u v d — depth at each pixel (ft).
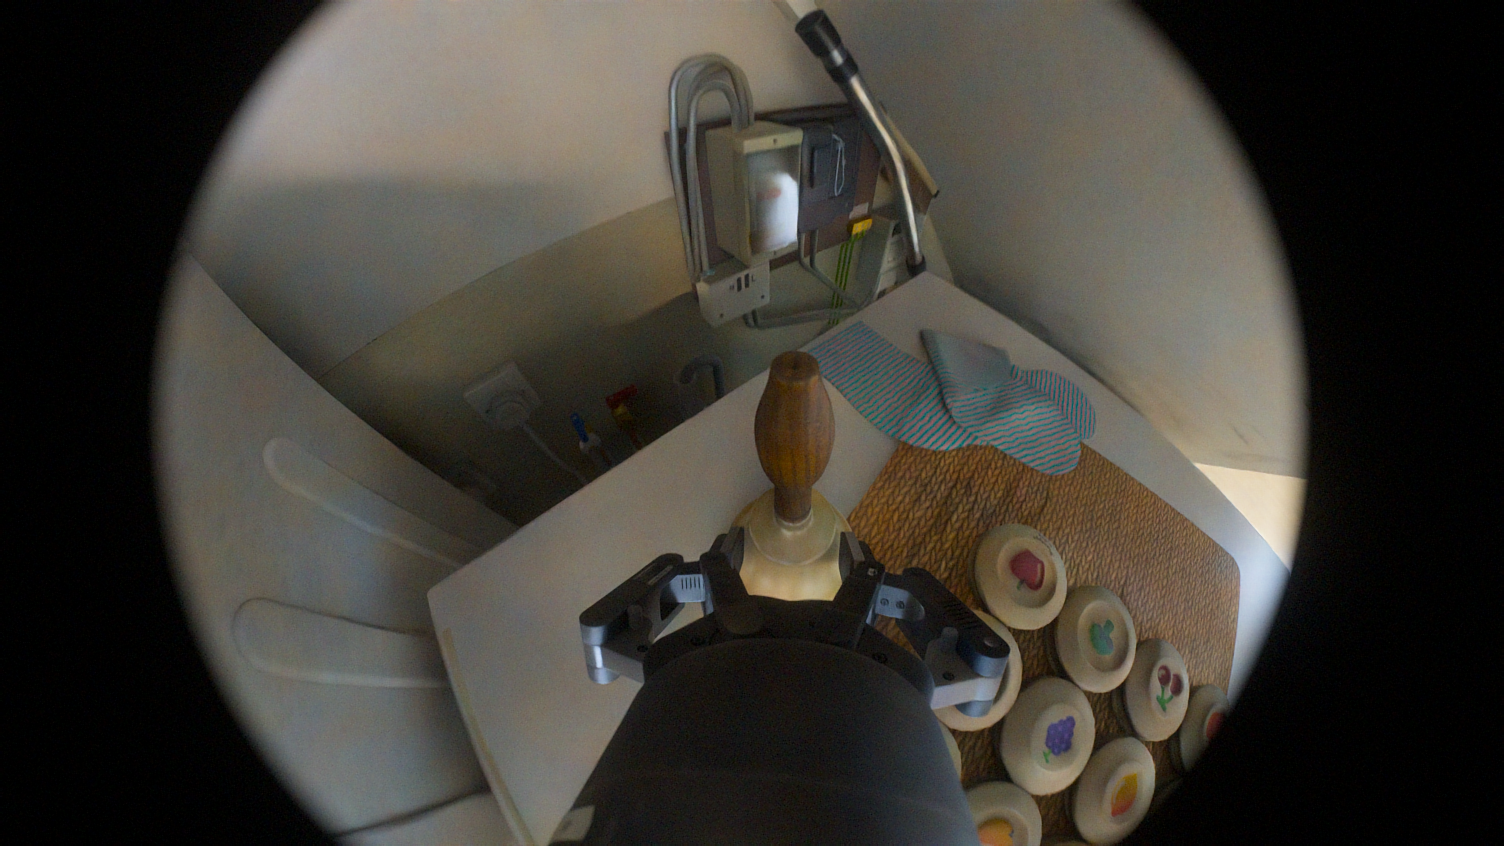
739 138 1.055
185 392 0.316
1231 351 0.834
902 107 1.423
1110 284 1.378
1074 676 0.426
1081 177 0.966
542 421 1.829
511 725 0.517
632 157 1.198
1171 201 0.670
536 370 1.602
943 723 0.439
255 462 0.471
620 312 1.664
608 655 0.319
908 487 0.744
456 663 0.583
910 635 0.385
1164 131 0.503
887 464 0.782
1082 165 0.909
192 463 0.305
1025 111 0.901
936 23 0.790
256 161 0.459
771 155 1.135
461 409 1.479
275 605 0.376
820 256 2.173
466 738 0.647
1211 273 0.708
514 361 1.483
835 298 2.586
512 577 0.700
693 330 2.023
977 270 2.817
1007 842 0.286
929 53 0.955
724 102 1.208
